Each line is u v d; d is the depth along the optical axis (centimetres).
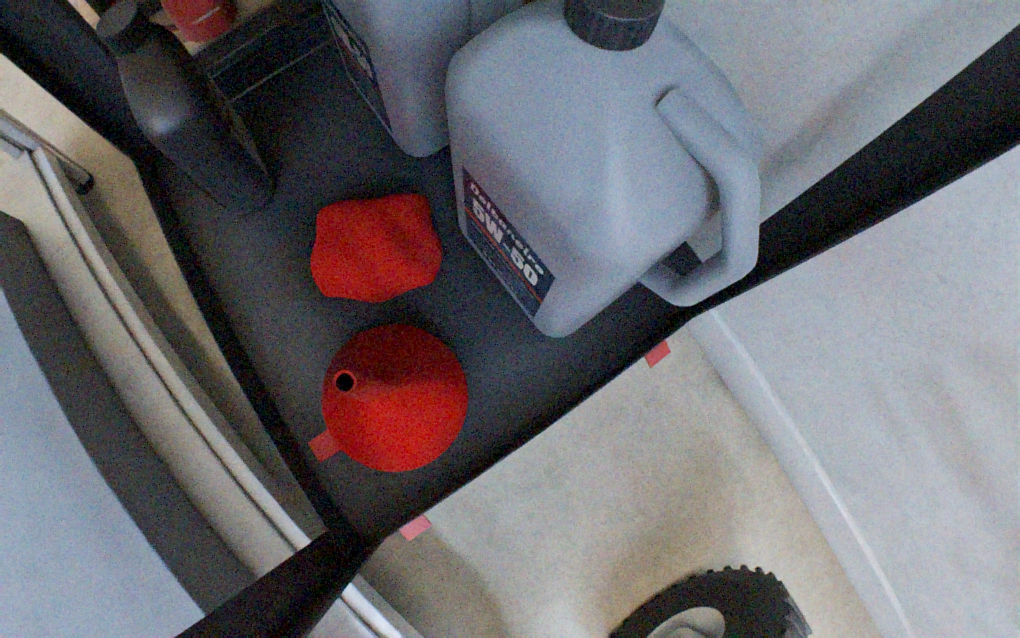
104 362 46.9
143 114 32.8
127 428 43.5
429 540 58.1
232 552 43.5
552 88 23.0
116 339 47.4
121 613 32.7
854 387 39.8
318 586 32.2
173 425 45.8
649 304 49.4
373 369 39.3
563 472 59.9
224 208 51.1
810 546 57.7
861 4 20.5
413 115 43.8
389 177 51.8
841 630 55.1
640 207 23.6
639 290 49.7
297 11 56.9
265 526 44.1
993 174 19.0
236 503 44.4
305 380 47.6
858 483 46.3
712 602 46.9
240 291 49.3
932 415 31.9
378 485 45.8
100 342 47.3
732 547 57.9
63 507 34.3
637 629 50.9
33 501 34.3
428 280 48.8
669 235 25.4
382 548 57.8
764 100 31.6
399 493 45.7
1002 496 27.3
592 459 60.2
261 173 47.3
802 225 30.7
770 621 37.6
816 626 55.4
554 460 60.1
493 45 23.9
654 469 59.9
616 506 59.0
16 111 70.6
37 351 37.8
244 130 47.9
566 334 46.1
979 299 23.5
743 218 22.5
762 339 50.2
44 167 52.9
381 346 42.9
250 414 60.8
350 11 34.3
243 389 42.6
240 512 44.3
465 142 30.5
